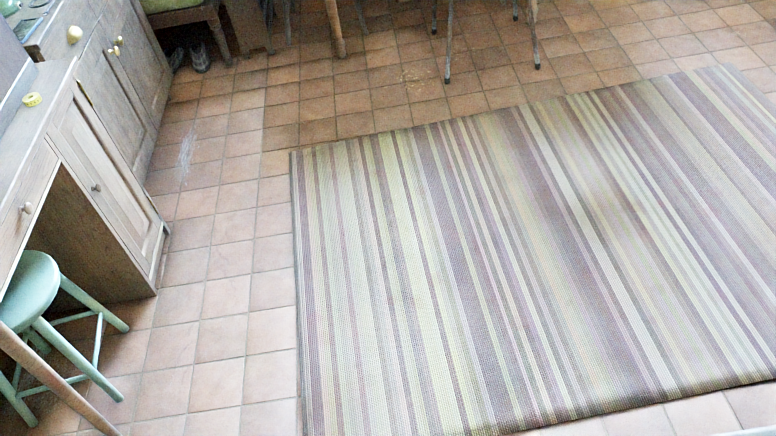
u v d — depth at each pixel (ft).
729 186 6.766
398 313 6.212
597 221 6.683
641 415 5.181
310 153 8.182
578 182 7.127
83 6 6.883
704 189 6.786
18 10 6.340
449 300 6.234
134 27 8.246
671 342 5.578
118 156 6.468
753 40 8.583
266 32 9.839
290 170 7.997
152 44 8.801
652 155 7.264
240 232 7.362
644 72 8.424
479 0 10.428
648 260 6.235
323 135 8.447
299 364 5.961
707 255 6.177
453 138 7.985
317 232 7.155
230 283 6.828
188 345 6.326
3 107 5.029
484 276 6.384
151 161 8.585
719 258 6.133
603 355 5.584
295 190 7.713
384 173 7.703
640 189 6.918
